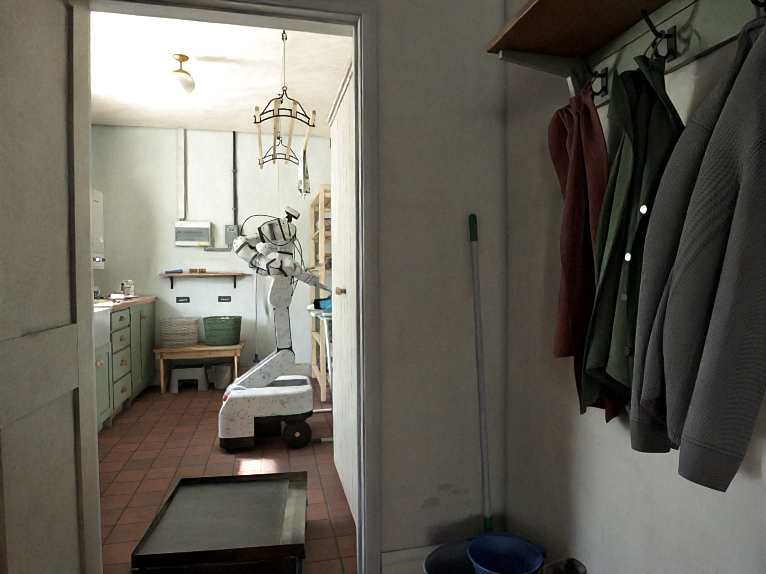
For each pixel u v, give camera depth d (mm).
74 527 1304
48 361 1156
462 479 1724
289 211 3186
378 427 1631
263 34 2914
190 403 4129
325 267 4500
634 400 824
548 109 1461
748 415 653
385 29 1621
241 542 1661
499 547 1505
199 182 4861
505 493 1762
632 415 827
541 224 1510
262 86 3738
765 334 666
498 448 1756
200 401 4194
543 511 1513
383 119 1626
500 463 1759
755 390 658
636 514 1120
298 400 3036
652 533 1071
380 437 1648
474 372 1726
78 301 1330
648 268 822
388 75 1627
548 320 1478
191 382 4869
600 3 997
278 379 3375
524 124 1601
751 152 695
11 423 993
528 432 1600
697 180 764
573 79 1257
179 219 4824
